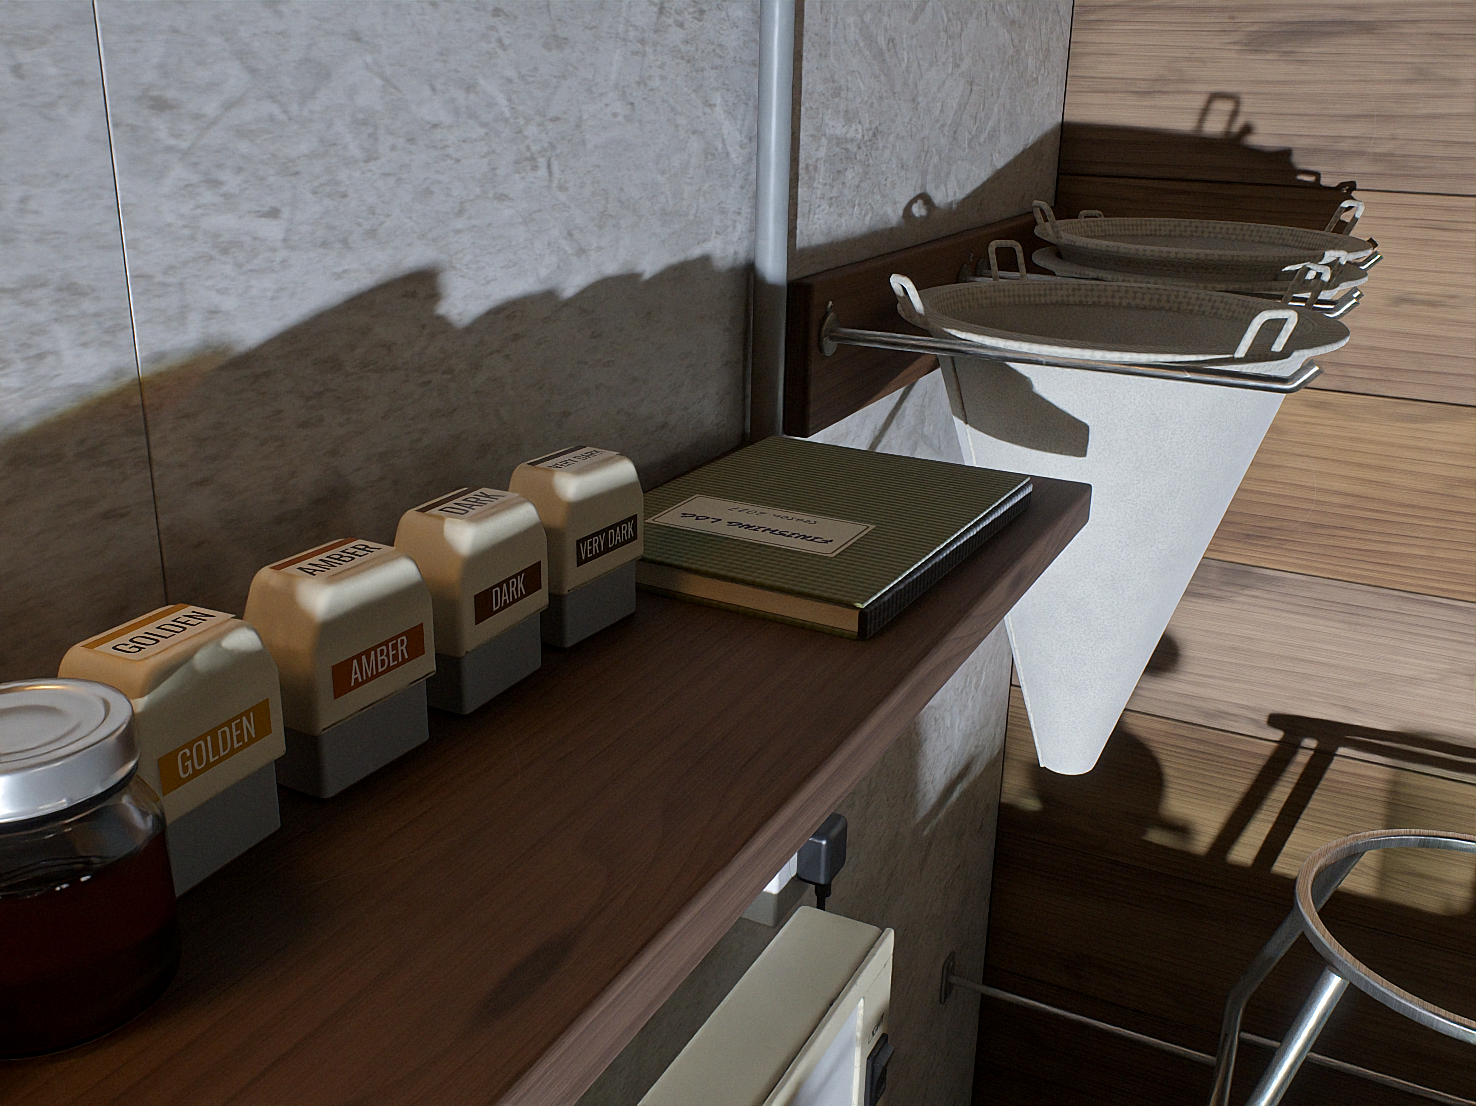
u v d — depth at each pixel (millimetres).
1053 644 956
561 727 471
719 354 793
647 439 734
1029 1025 1695
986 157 1178
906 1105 1470
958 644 571
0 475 399
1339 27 1246
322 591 401
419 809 418
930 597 595
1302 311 946
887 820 1238
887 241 1002
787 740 466
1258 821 1489
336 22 487
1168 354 791
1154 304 1033
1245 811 1493
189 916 363
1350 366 1323
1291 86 1277
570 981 341
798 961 814
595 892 378
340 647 409
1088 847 1591
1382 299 1294
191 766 362
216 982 338
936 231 1094
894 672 520
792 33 758
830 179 893
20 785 291
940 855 1425
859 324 928
